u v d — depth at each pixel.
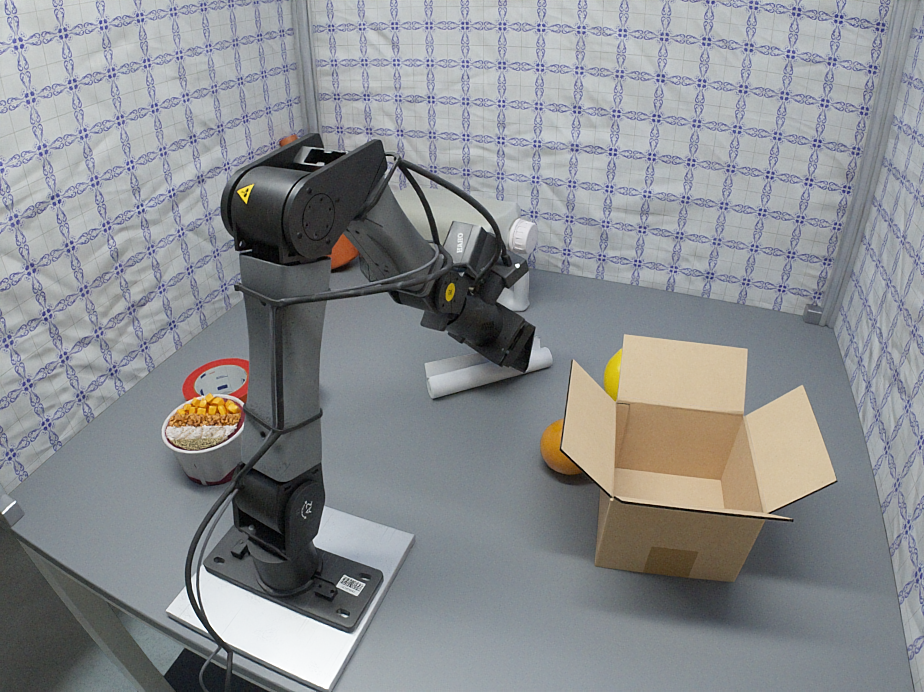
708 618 0.544
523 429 0.798
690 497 0.677
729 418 0.648
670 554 0.573
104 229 0.779
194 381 0.818
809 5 0.769
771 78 0.854
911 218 0.690
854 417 0.790
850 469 0.703
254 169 0.443
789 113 0.871
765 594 0.560
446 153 1.141
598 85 0.970
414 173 1.189
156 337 0.921
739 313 1.048
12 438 0.679
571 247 1.152
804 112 0.860
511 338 0.786
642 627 0.542
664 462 0.704
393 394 0.867
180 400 0.857
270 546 0.530
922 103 0.665
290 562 0.537
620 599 0.572
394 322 1.037
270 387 0.488
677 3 0.849
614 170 1.040
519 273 0.784
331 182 0.439
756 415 0.626
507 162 1.107
